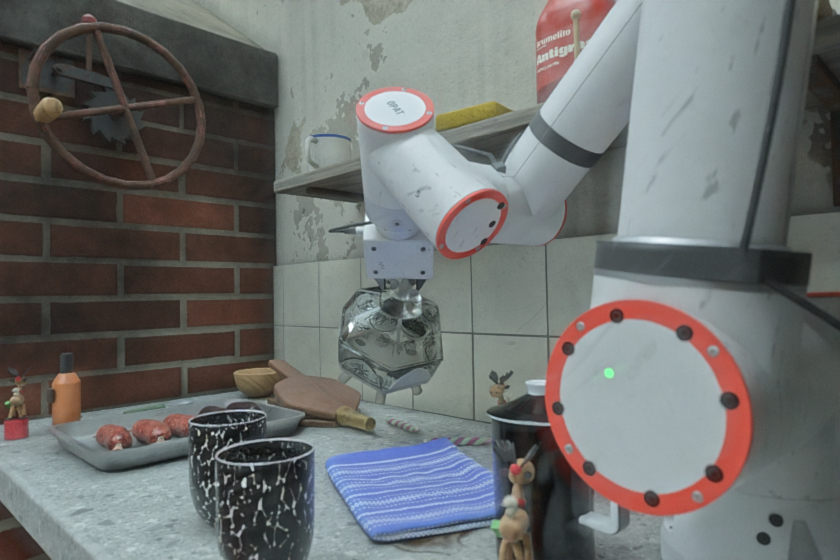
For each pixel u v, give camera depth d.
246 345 1.393
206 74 1.325
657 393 0.307
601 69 0.512
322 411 0.955
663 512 0.305
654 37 0.330
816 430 0.382
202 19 1.520
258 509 0.400
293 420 0.903
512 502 0.378
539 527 0.434
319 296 1.308
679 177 0.314
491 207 0.530
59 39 1.037
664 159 0.320
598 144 0.548
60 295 1.122
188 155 1.309
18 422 0.922
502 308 0.945
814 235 0.645
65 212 1.133
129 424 0.952
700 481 0.291
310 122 1.363
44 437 0.935
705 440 0.290
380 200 0.631
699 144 0.308
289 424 0.900
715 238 0.307
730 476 0.281
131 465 0.740
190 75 1.299
